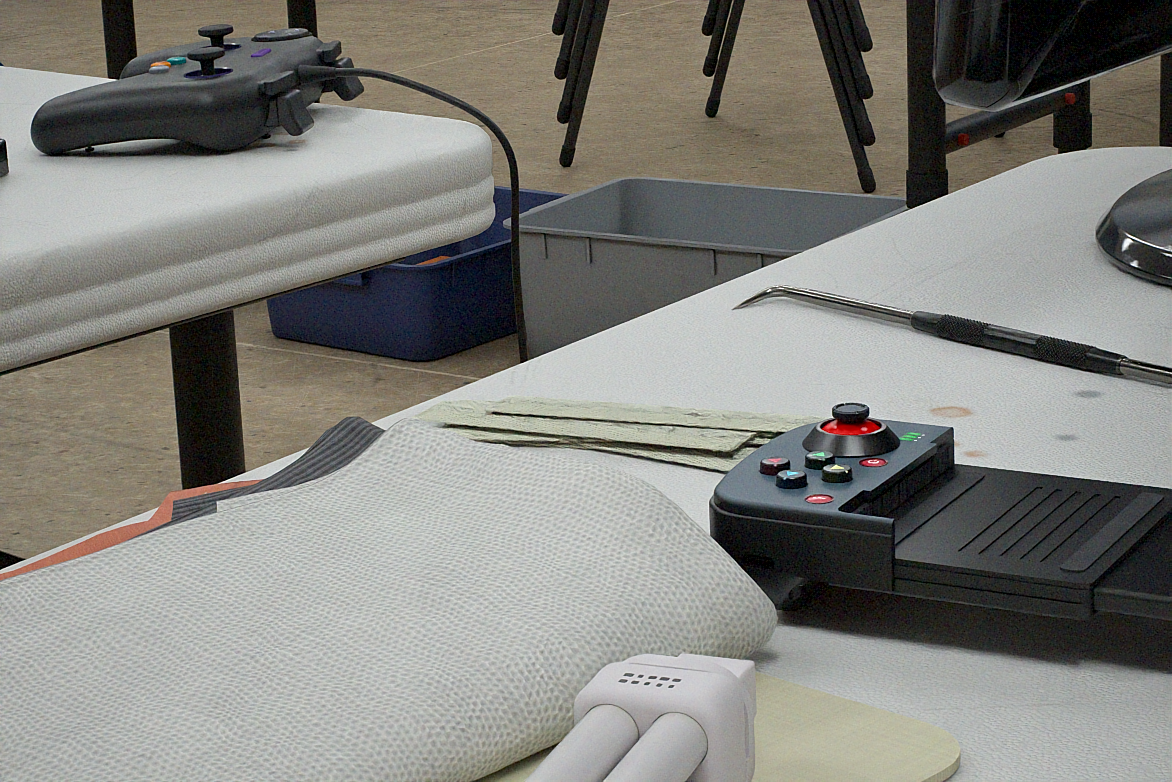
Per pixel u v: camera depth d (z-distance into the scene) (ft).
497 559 2.098
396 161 4.150
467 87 16.915
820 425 2.328
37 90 4.869
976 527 2.204
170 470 9.649
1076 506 2.243
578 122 14.337
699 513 2.500
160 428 10.148
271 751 1.835
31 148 4.342
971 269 3.336
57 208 3.897
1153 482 2.532
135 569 2.096
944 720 2.026
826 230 10.915
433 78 17.282
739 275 10.124
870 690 2.086
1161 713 2.022
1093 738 1.983
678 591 2.071
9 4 21.371
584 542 2.120
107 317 3.761
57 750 1.848
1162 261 3.220
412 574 2.080
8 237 3.728
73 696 1.918
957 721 2.023
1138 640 2.161
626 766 1.718
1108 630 2.184
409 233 4.180
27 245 3.676
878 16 18.979
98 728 1.873
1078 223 3.548
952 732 2.004
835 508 2.164
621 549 2.109
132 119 4.188
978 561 2.128
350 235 4.083
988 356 2.962
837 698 2.047
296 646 1.978
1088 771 1.929
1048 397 2.806
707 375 2.936
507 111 16.075
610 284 10.431
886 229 3.560
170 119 4.181
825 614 2.243
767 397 2.848
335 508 2.222
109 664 1.958
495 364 10.803
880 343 3.031
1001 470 2.341
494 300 11.085
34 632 2.002
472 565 2.089
